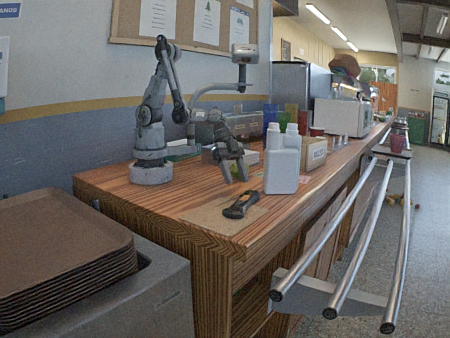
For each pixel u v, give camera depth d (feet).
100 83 3.225
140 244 1.819
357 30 19.814
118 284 1.380
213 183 2.908
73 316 1.073
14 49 2.154
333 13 16.388
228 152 2.379
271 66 6.678
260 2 5.833
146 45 3.604
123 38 3.255
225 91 5.376
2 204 1.857
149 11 3.486
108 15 3.039
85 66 2.987
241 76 3.248
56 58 2.634
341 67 8.869
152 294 1.421
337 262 6.478
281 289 1.701
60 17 2.506
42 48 2.446
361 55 28.477
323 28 21.181
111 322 1.193
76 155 3.139
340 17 17.046
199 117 2.567
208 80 4.917
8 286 1.001
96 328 1.114
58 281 1.140
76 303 1.169
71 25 2.662
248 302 3.078
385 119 12.012
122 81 3.495
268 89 6.748
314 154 3.460
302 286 1.929
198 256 2.012
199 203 2.389
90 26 2.880
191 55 4.448
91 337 1.087
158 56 2.501
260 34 6.055
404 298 4.776
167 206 2.303
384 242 7.242
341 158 4.169
